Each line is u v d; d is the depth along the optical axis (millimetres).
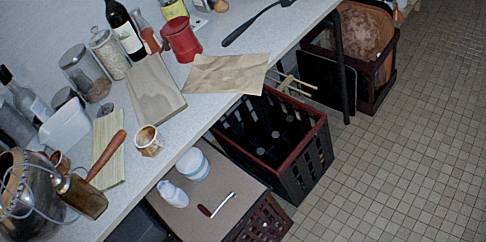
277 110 1318
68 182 376
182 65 766
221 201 796
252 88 672
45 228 329
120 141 555
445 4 2175
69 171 519
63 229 402
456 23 1979
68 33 638
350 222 1092
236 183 840
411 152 1299
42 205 336
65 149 557
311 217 1128
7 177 374
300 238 1062
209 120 610
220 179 854
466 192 1101
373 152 1329
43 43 572
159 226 821
